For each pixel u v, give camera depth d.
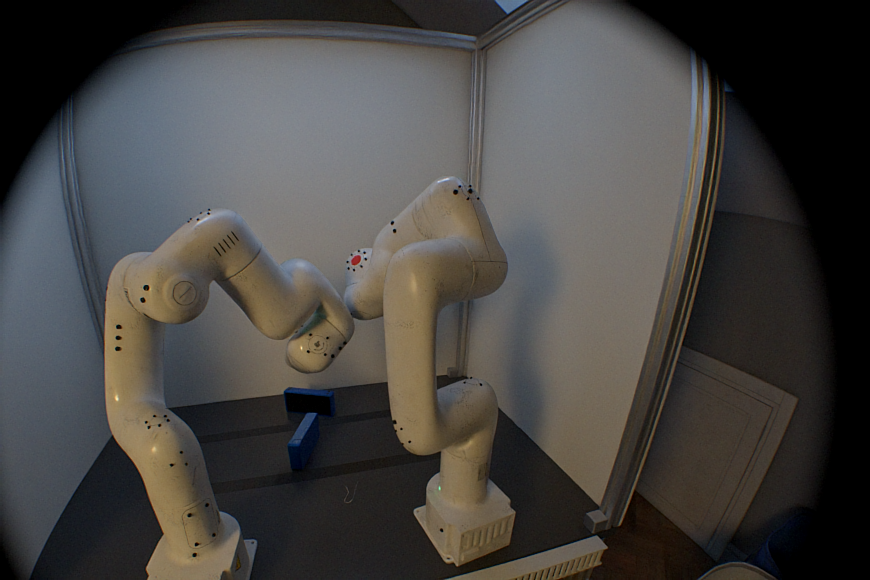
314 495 0.738
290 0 1.213
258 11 1.201
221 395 1.076
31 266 0.631
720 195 1.142
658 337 0.515
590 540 0.634
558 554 0.610
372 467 0.816
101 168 0.769
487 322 1.063
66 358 0.746
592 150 0.608
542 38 0.663
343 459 0.842
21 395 0.584
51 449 0.658
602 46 0.532
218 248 0.422
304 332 0.586
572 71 0.611
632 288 0.576
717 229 1.234
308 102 0.839
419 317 0.413
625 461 0.593
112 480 0.757
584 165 0.633
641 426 0.556
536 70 0.703
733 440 1.264
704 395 1.366
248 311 0.506
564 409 0.780
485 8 1.079
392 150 0.934
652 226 0.522
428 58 0.862
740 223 1.145
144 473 0.435
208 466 0.814
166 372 1.005
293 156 0.880
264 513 0.692
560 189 0.704
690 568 1.335
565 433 0.785
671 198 0.483
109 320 0.462
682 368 1.450
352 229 0.989
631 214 0.555
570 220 0.692
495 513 0.595
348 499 0.729
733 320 1.232
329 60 0.811
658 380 0.525
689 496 1.463
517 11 0.671
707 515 1.384
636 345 0.583
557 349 0.780
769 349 1.117
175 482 0.448
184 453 0.447
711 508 1.365
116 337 0.467
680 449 1.493
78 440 0.759
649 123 0.490
